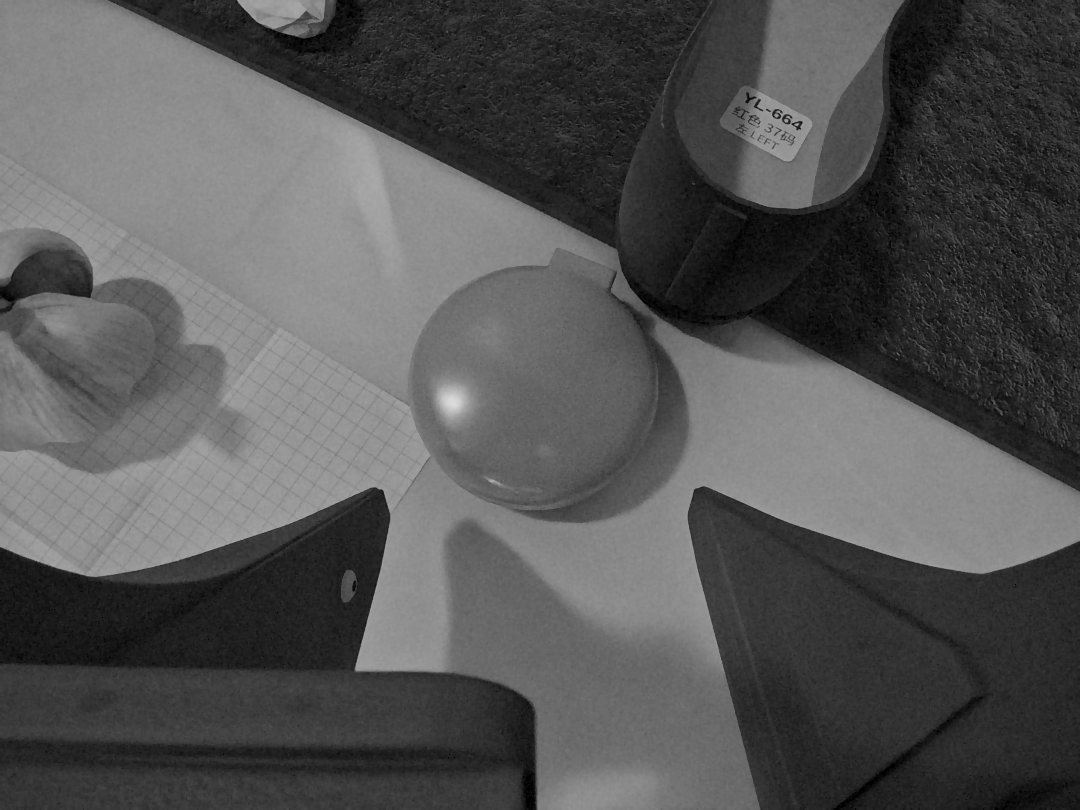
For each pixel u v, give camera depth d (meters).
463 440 0.154
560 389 0.156
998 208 0.215
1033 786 0.050
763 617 0.105
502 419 0.154
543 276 0.168
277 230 0.199
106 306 0.157
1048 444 0.191
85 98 0.208
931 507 0.187
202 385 0.183
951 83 0.230
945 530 0.185
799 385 0.195
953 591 0.060
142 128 0.206
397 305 0.194
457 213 0.204
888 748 0.070
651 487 0.183
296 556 0.097
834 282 0.202
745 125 0.204
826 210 0.133
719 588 0.128
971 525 0.186
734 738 0.165
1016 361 0.198
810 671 0.089
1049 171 0.221
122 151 0.203
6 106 0.206
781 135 0.204
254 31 0.215
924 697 0.063
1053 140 0.225
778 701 0.100
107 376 0.157
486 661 0.167
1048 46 0.239
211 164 0.204
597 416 0.156
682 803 0.160
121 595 0.059
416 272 0.198
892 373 0.194
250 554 0.090
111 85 0.210
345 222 0.201
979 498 0.189
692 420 0.190
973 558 0.183
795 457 0.188
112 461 0.175
